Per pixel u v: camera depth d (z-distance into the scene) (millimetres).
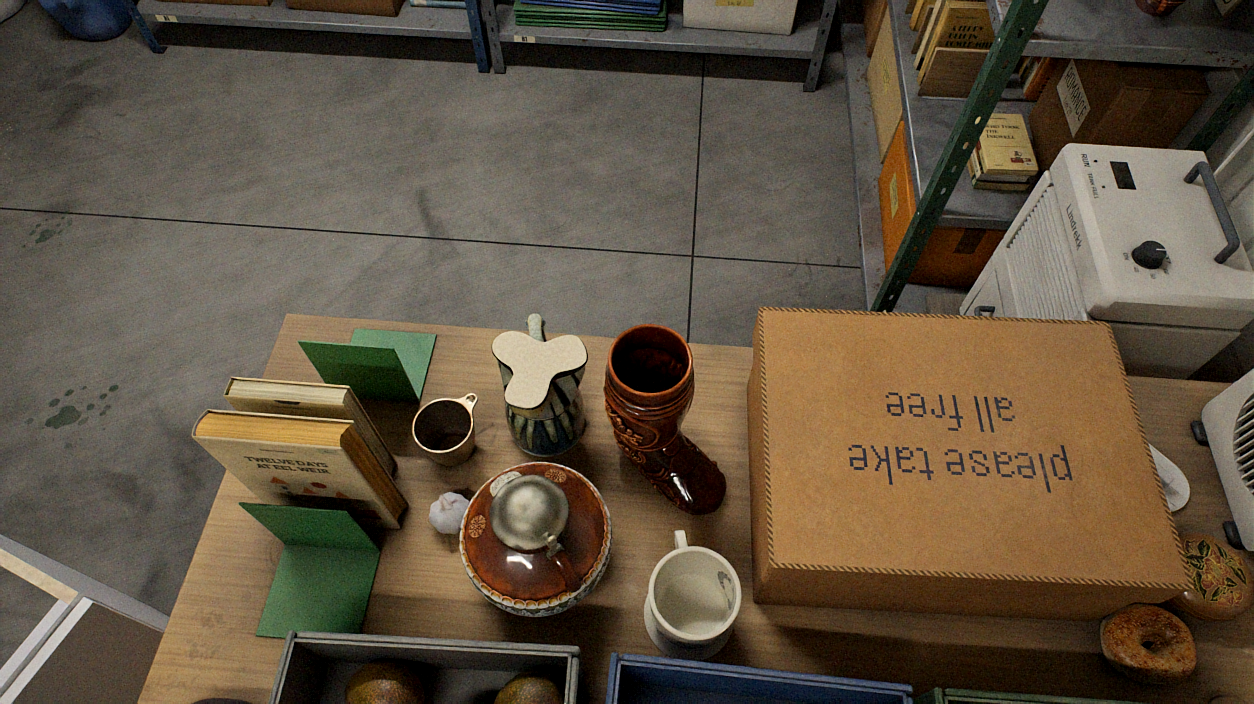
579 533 844
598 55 2771
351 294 2226
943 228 1864
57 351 2125
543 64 2745
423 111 2620
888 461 839
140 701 875
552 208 2396
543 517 802
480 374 1096
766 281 2251
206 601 932
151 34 2706
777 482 826
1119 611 909
